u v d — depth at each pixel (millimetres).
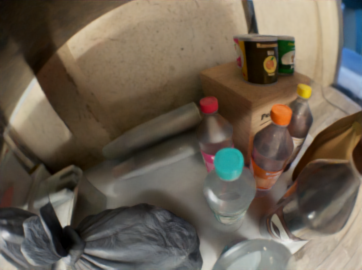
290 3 369
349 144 86
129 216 160
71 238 78
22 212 100
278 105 160
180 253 143
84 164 771
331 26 310
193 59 574
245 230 253
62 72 323
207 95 483
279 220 132
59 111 407
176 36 483
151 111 691
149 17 396
